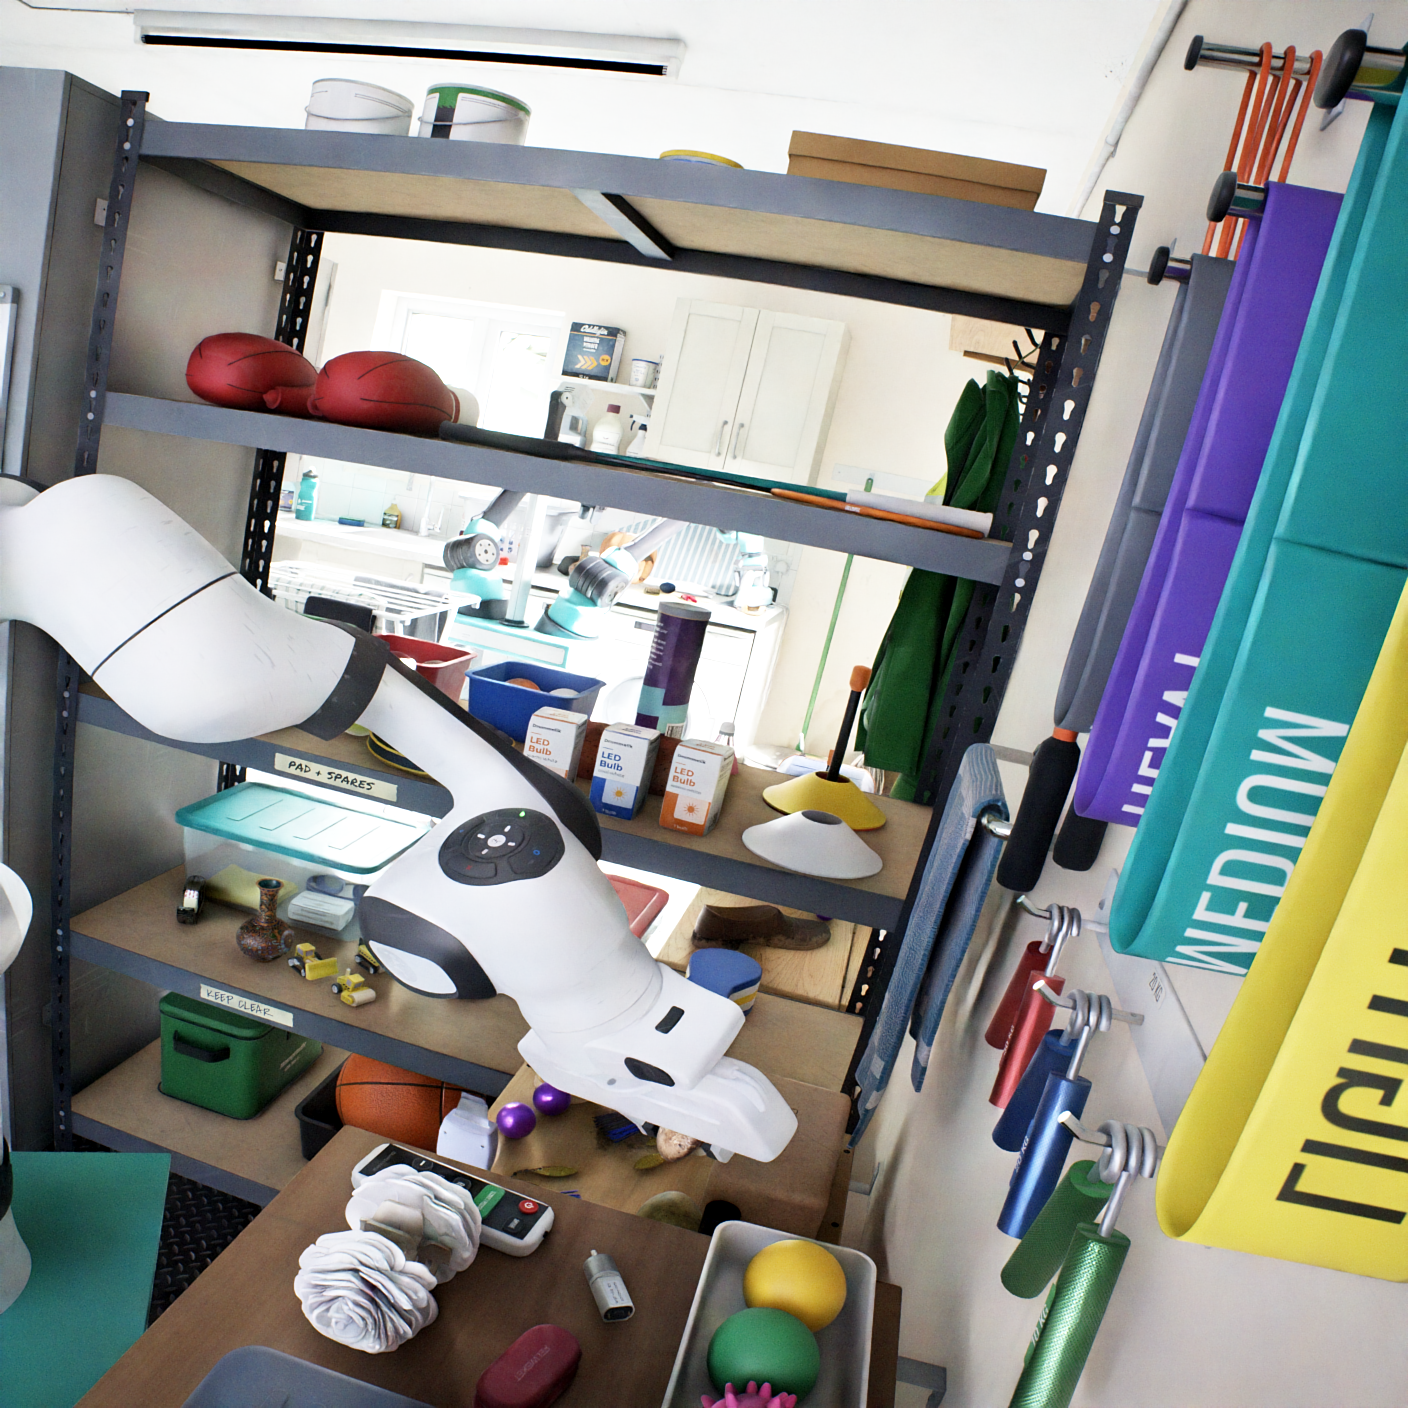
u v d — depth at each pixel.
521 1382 0.525
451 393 1.486
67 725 1.460
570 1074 0.733
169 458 1.550
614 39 2.318
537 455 1.395
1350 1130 0.191
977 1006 1.008
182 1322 0.544
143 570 0.566
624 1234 0.691
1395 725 0.195
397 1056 1.438
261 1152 1.637
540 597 3.778
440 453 1.224
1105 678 0.512
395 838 1.755
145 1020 1.878
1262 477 0.297
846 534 1.147
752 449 3.768
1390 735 0.196
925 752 1.722
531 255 4.065
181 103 3.388
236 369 1.327
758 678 3.878
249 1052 1.662
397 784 1.337
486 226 1.572
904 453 3.945
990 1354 0.573
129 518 0.572
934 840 1.200
